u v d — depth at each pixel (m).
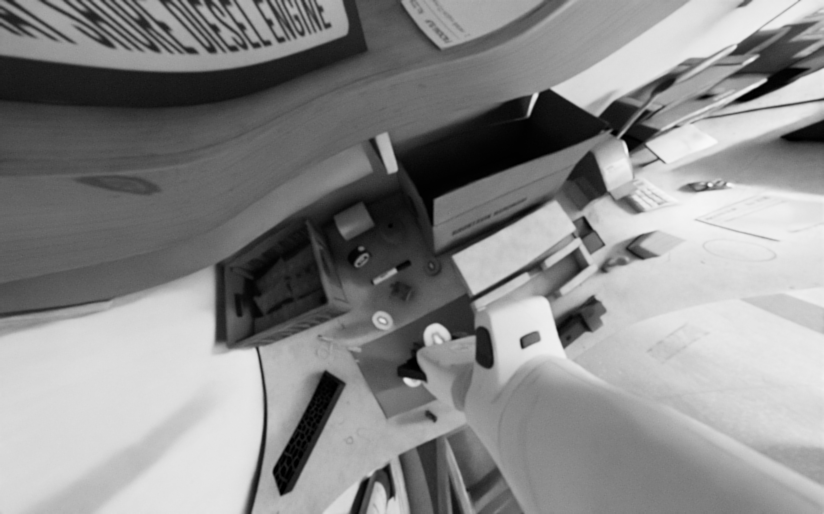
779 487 0.064
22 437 0.362
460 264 0.597
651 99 0.545
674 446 0.067
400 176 0.586
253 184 0.176
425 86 0.171
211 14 0.146
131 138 0.152
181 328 0.472
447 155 0.662
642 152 0.759
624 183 0.602
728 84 0.673
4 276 0.181
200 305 0.521
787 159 0.680
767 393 1.140
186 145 0.148
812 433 1.103
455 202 0.417
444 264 0.674
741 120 0.755
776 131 0.721
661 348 1.197
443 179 0.770
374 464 0.469
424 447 1.123
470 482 1.047
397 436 0.489
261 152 0.154
